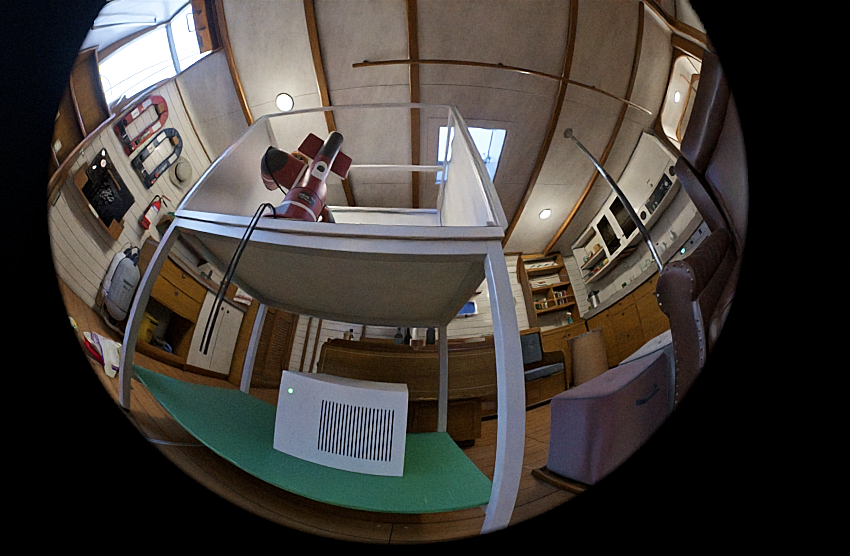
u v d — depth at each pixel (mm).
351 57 1192
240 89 1272
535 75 1149
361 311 973
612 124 1245
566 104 1246
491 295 401
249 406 466
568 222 2145
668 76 623
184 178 1327
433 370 935
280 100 1358
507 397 226
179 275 991
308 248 477
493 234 477
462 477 169
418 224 1594
